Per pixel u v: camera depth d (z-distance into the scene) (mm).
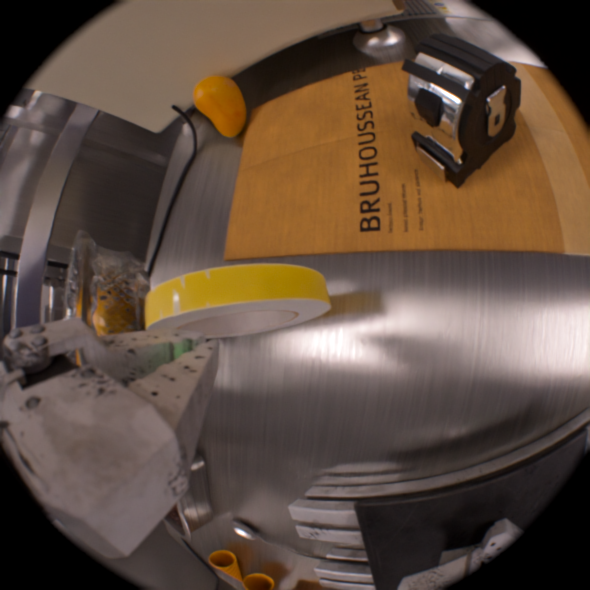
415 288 161
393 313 168
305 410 196
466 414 125
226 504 237
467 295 139
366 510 108
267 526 197
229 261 269
